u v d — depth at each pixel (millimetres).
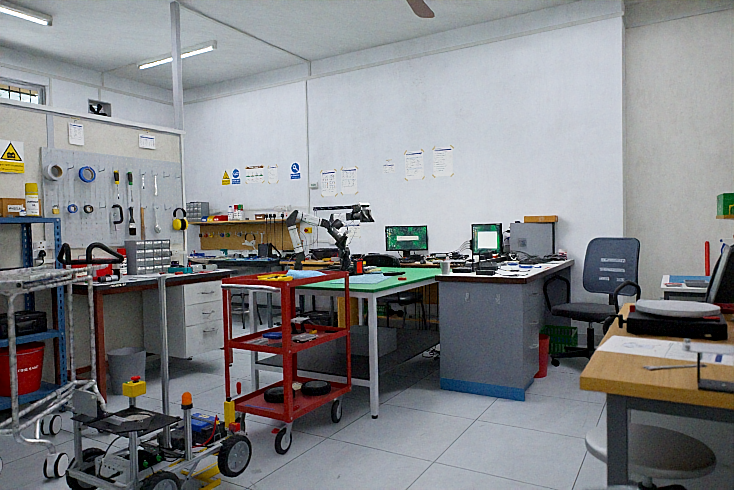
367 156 5772
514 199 4970
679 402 1086
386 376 3849
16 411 2220
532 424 2865
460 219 5253
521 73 4890
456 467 2376
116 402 3396
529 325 3376
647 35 4659
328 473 2346
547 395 3343
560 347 4606
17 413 2223
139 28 5013
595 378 1135
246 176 6693
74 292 3378
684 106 4538
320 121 6074
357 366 3276
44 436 2851
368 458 2489
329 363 3364
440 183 5347
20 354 3063
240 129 6715
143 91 6847
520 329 3231
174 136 4435
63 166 3611
